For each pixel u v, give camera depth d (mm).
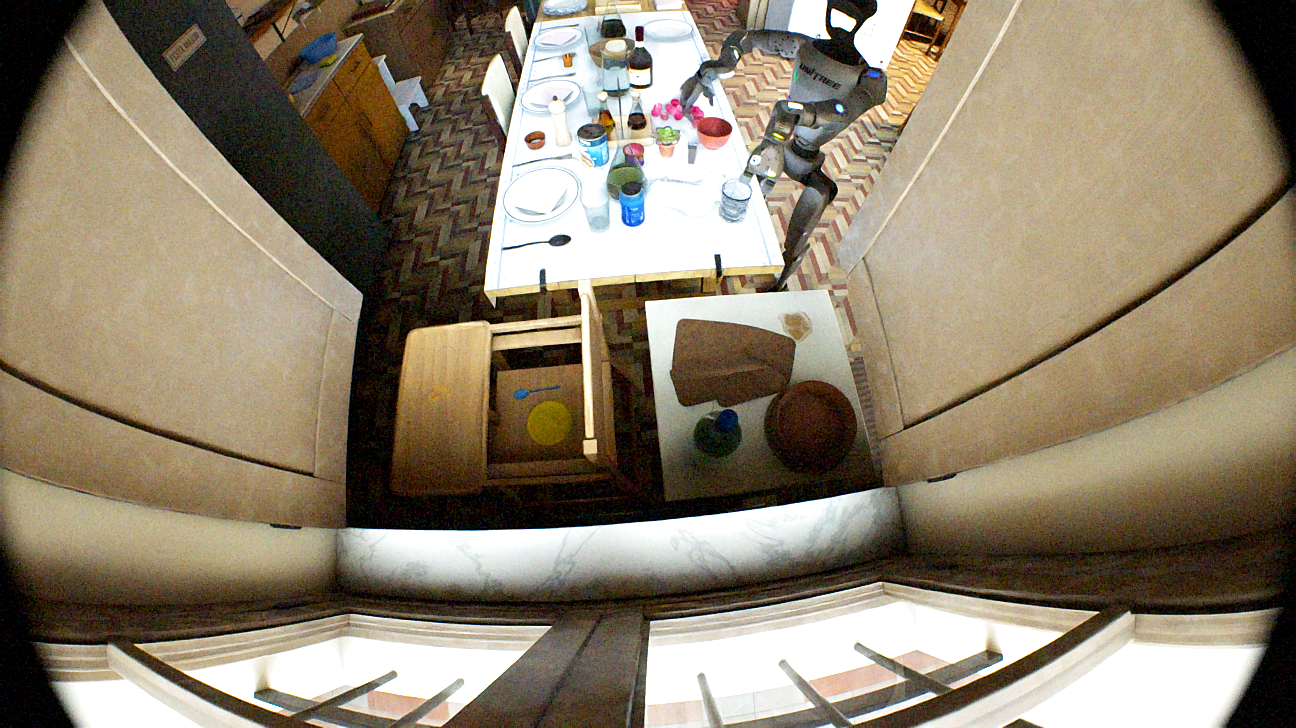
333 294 564
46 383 119
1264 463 76
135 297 219
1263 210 62
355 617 392
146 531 210
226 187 334
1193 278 120
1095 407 204
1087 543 217
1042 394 258
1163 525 149
